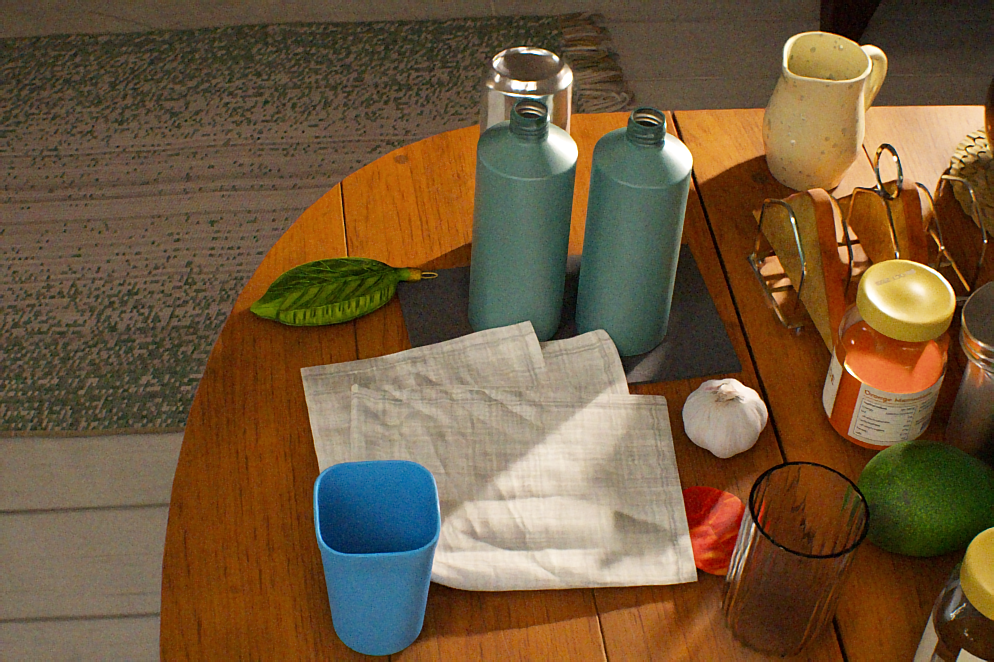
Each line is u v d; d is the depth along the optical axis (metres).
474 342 1.119
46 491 1.997
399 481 0.933
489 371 1.109
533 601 0.988
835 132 1.219
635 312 1.099
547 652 0.963
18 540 1.942
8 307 2.205
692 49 2.701
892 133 1.322
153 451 2.051
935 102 2.639
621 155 1.039
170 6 2.725
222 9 2.723
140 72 2.581
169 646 0.953
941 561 1.019
